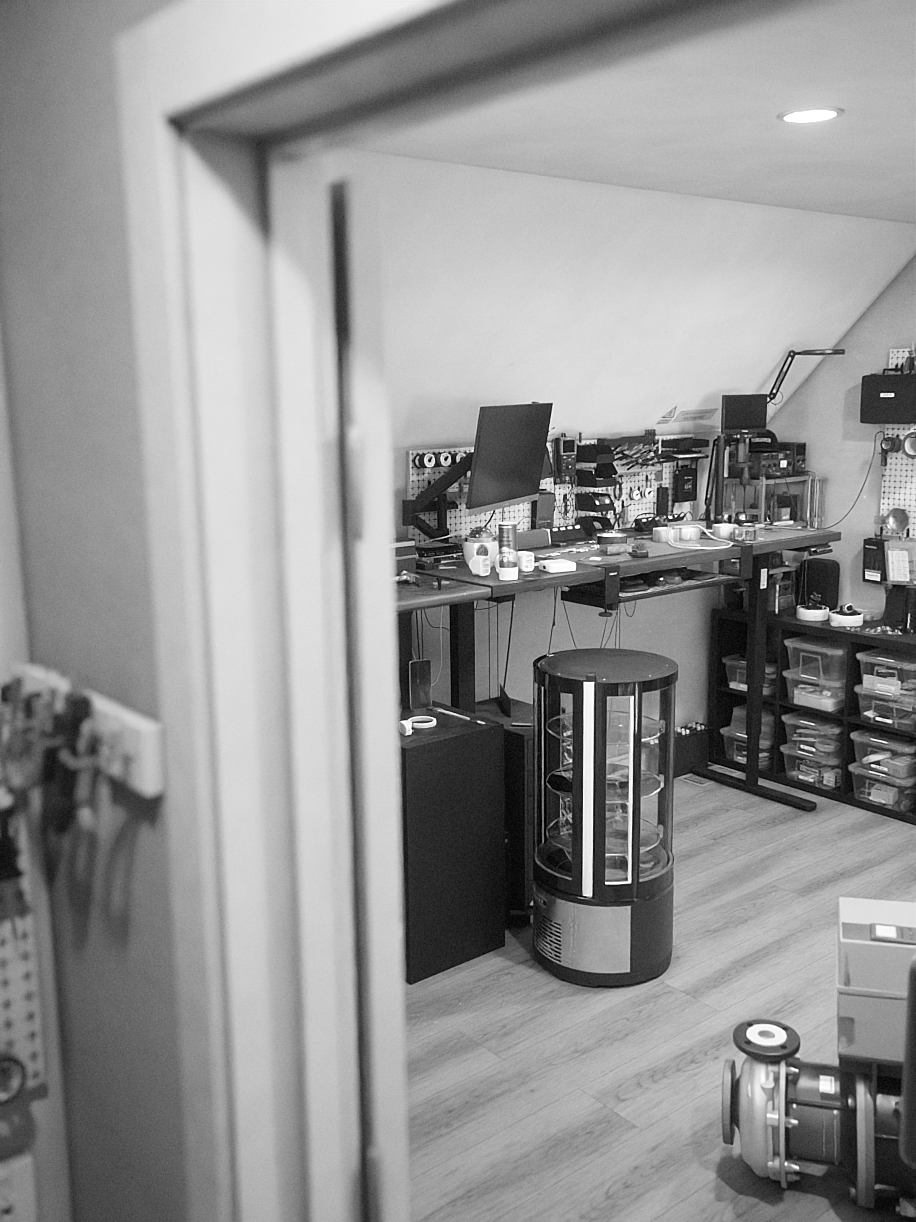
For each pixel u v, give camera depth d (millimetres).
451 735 3594
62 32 1041
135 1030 1223
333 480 1031
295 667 1012
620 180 3591
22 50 1117
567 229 3747
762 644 5134
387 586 1071
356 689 1086
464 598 3630
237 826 1011
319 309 992
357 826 1117
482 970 3700
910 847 4633
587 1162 2797
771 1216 2617
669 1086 3089
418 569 4048
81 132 1039
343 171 3113
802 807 5028
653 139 2992
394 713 1096
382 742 1094
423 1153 2835
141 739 1068
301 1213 1116
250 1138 1066
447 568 4062
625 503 5106
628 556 4273
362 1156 1193
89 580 1165
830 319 5091
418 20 657
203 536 958
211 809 999
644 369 4691
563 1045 3281
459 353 4016
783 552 5674
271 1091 1074
